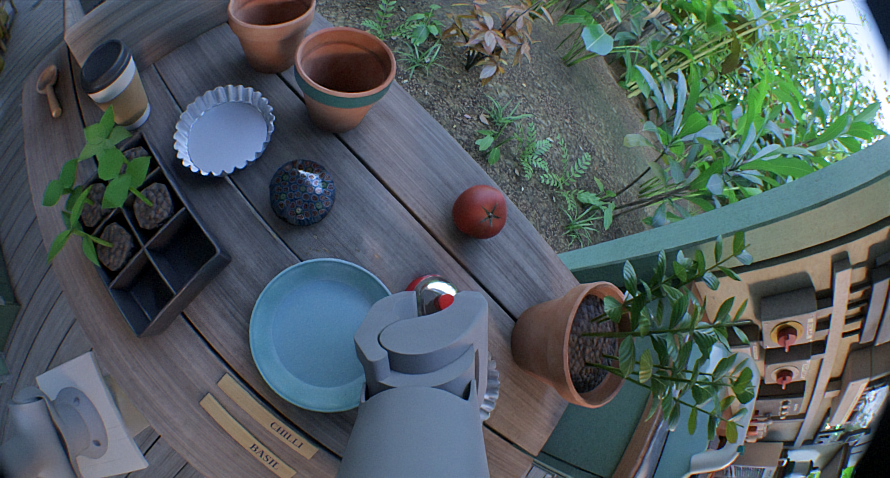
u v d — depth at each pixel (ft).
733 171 3.634
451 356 0.471
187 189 0.790
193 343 0.688
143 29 0.615
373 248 1.005
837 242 0.436
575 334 0.872
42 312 1.432
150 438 1.859
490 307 1.123
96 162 0.644
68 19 0.283
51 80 0.475
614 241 2.037
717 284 0.613
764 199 0.912
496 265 1.183
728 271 0.551
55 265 0.472
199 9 0.786
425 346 0.463
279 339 0.794
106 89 0.470
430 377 0.437
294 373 0.783
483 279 1.142
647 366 0.571
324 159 1.016
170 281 0.618
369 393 0.477
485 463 0.301
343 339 0.872
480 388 0.597
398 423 0.319
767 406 0.990
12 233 1.222
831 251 0.475
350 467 0.263
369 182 1.062
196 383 0.654
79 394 0.474
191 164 0.795
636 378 1.288
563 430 1.398
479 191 1.025
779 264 0.823
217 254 0.674
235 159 0.881
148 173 0.650
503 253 1.212
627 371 0.620
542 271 1.274
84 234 0.395
